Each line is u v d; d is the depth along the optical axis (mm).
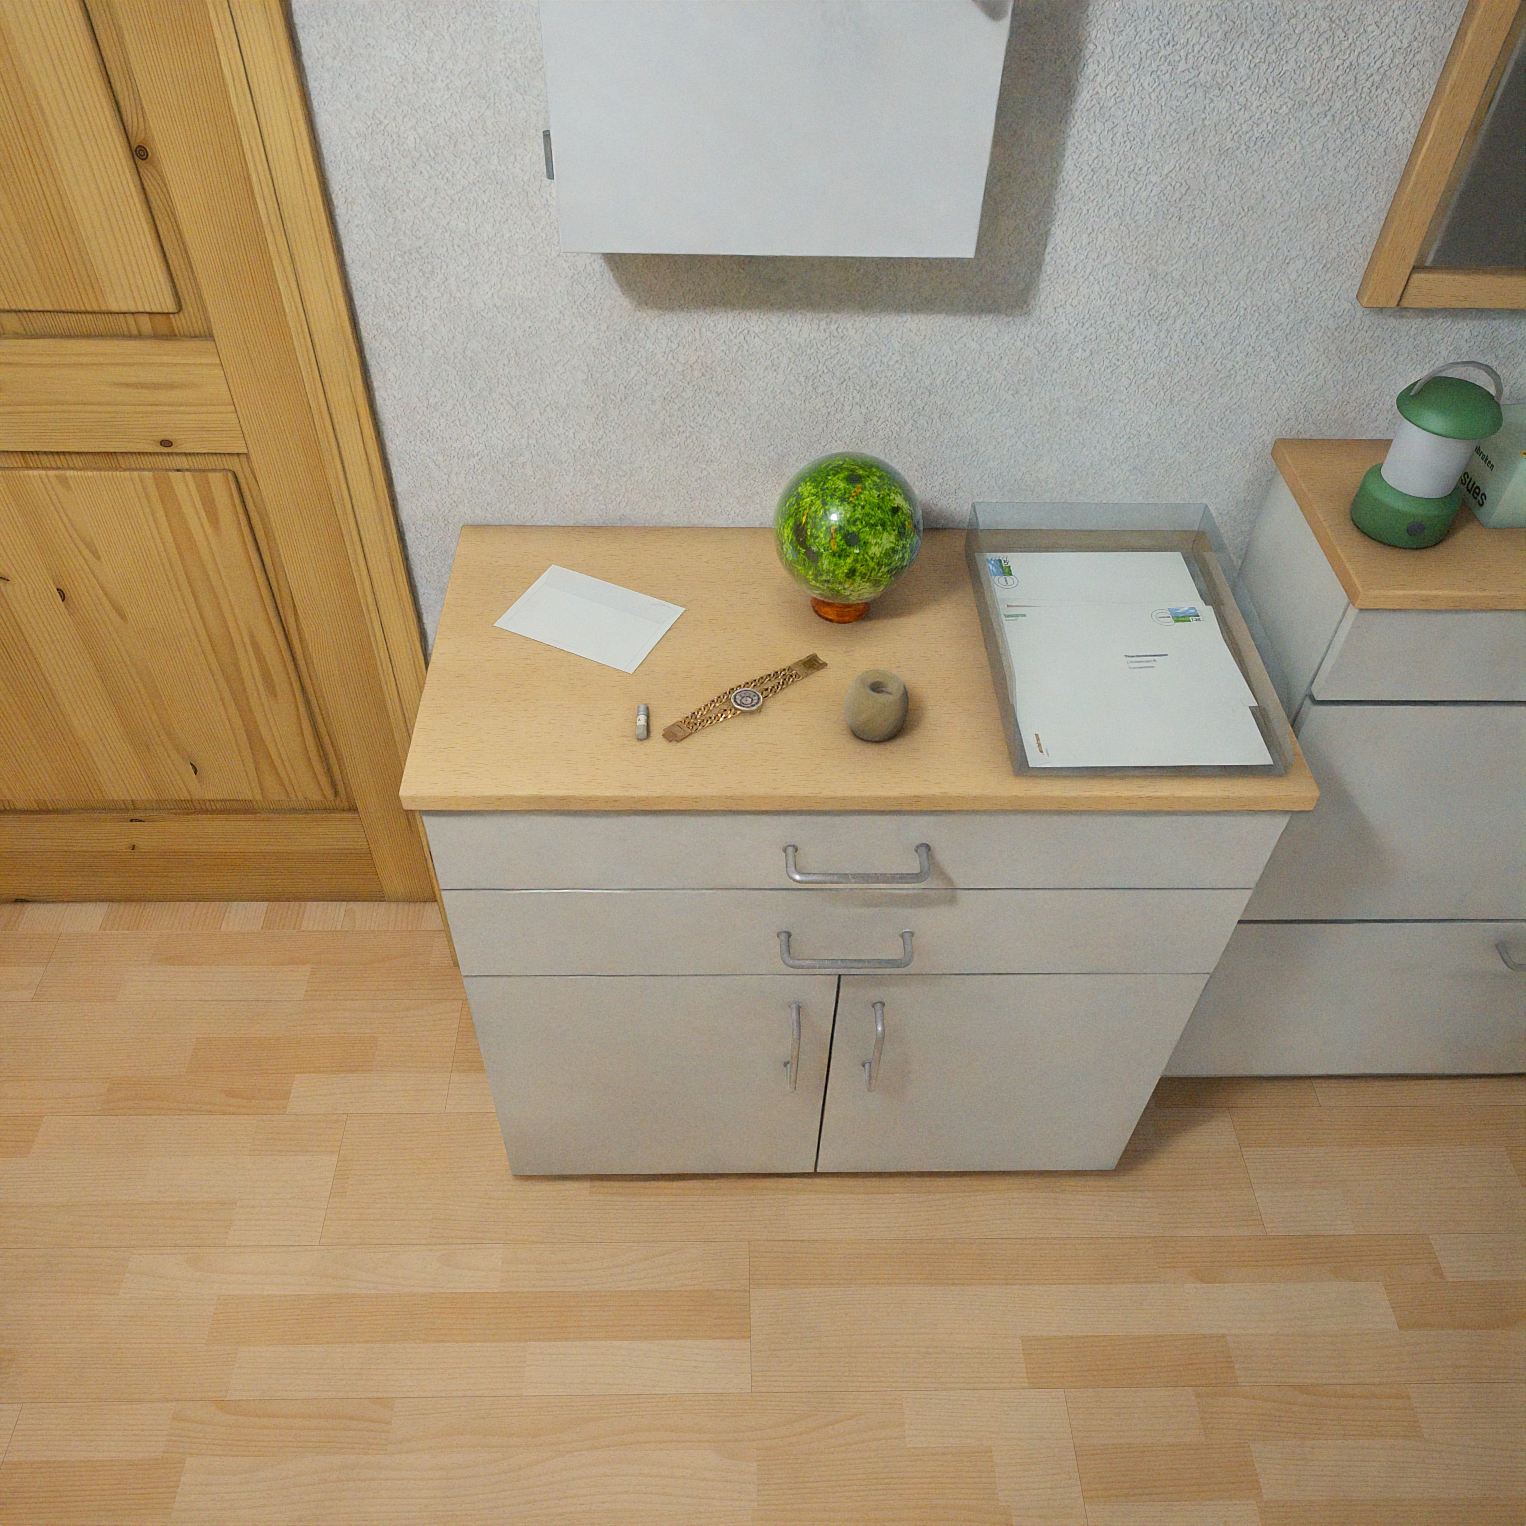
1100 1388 1602
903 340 1271
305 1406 1566
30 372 1396
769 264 1211
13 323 1365
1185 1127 1854
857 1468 1532
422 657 1539
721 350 1274
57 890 2052
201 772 1864
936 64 991
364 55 1073
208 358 1388
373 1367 1599
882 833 1207
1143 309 1252
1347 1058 1800
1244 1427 1574
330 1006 1961
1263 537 1404
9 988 1970
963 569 1381
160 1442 1534
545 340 1263
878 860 1236
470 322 1247
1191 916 1313
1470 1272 1716
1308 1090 1901
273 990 1979
